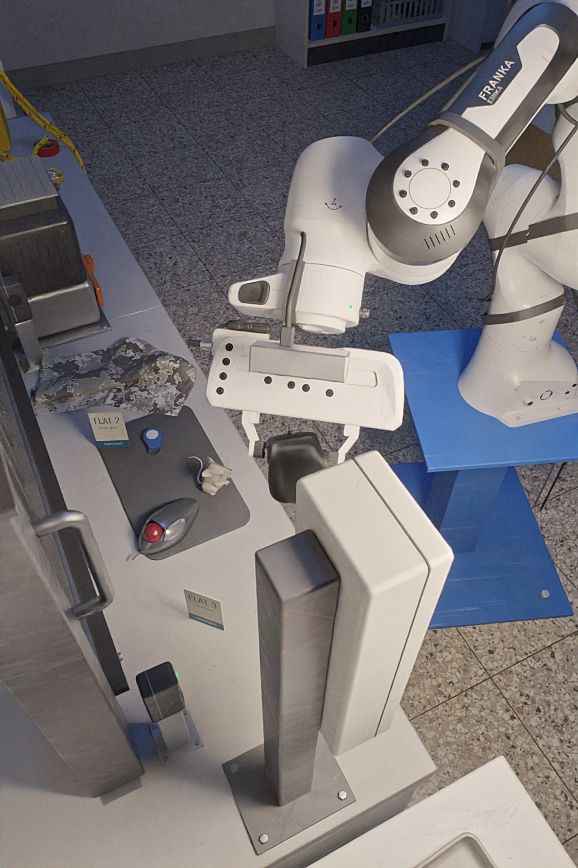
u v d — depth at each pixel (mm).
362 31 3448
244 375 691
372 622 405
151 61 3391
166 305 2193
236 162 2798
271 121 3039
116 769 724
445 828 664
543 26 585
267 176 2727
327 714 562
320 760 784
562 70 582
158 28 3313
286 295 656
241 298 675
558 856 650
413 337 1343
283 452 672
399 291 2251
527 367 1137
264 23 3520
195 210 2560
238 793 760
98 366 1207
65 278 1186
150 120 3035
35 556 429
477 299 2227
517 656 1443
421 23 3538
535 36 583
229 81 3310
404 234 573
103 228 1495
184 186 2671
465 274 2315
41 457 984
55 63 3210
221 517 1001
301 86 3280
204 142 2907
